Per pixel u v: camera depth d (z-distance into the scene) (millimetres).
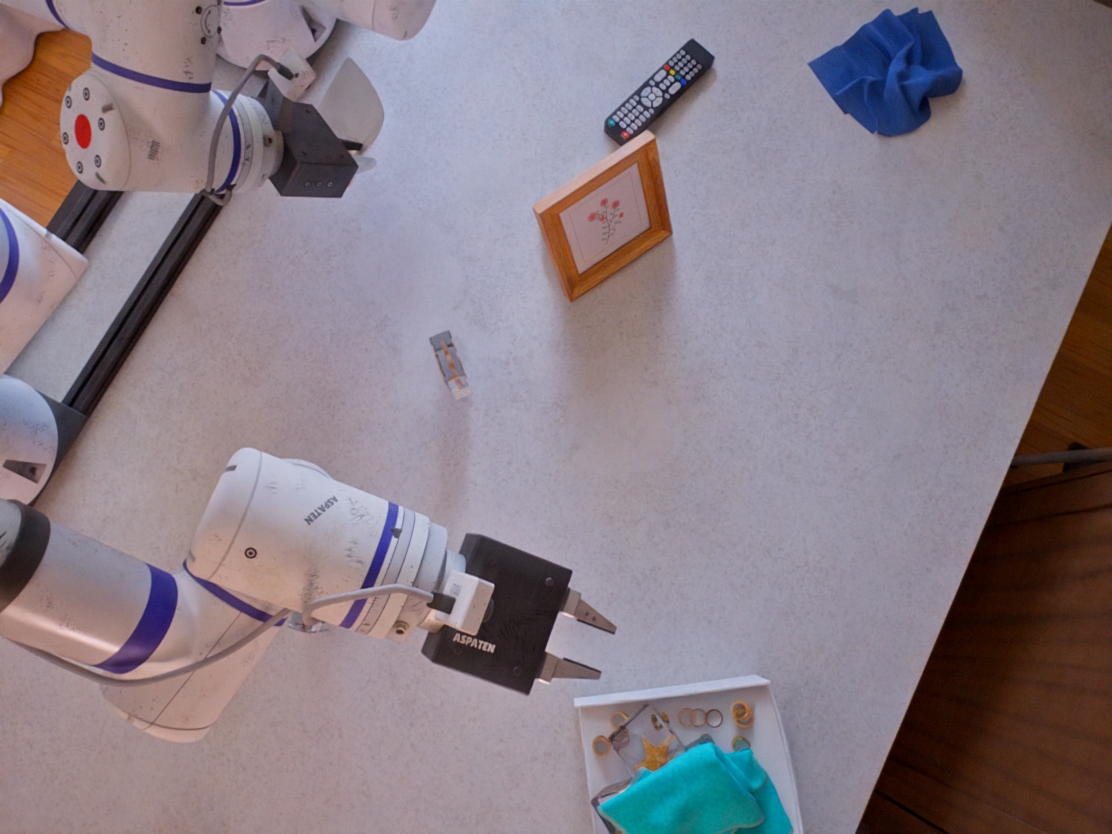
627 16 1306
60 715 1114
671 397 1191
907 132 1257
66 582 628
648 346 1205
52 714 1114
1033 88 1279
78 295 1224
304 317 1216
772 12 1306
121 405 1193
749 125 1270
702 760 939
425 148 1265
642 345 1205
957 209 1242
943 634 1460
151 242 1239
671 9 1307
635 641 1128
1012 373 1195
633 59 1291
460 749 1103
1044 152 1259
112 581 658
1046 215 1240
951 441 1177
